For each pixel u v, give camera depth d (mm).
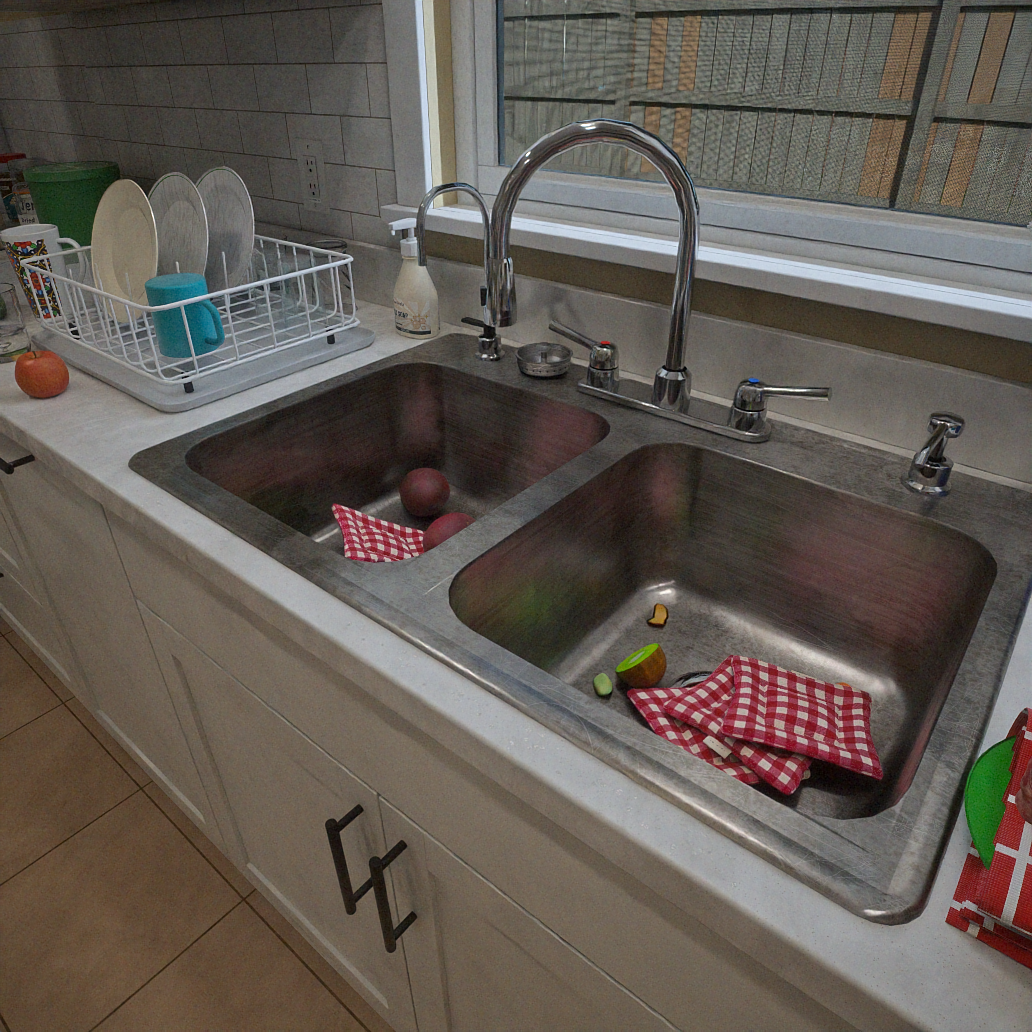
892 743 721
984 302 727
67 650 1413
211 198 1212
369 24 1083
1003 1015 340
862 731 695
